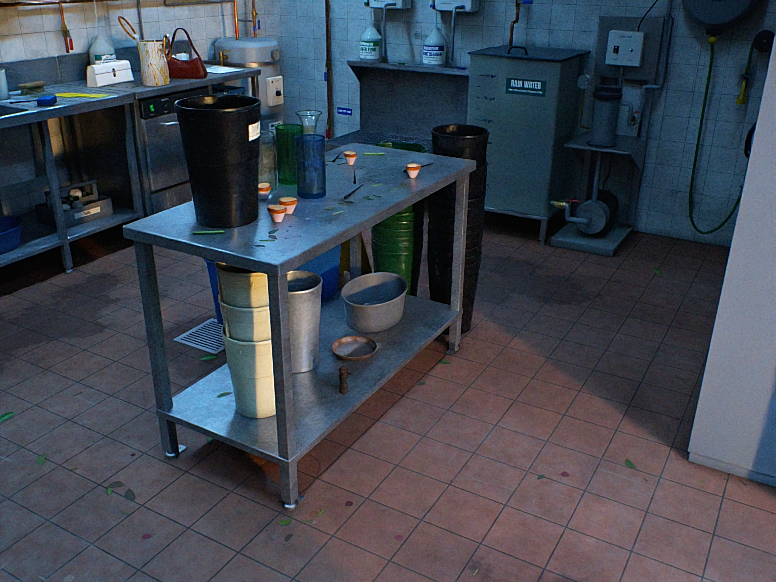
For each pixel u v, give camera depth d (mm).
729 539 2255
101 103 4021
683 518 2339
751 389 2401
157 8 5003
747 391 2410
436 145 3131
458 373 3147
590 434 2750
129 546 2216
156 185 4495
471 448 2668
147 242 2222
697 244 4577
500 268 4207
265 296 2297
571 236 4549
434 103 5196
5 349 3315
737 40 4128
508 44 4791
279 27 5635
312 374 2745
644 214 4729
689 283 4028
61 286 3947
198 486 2469
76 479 2497
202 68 4635
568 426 2796
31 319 3589
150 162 4416
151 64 4339
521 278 4078
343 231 2231
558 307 3744
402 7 4941
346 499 2414
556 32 4611
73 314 3641
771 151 2131
